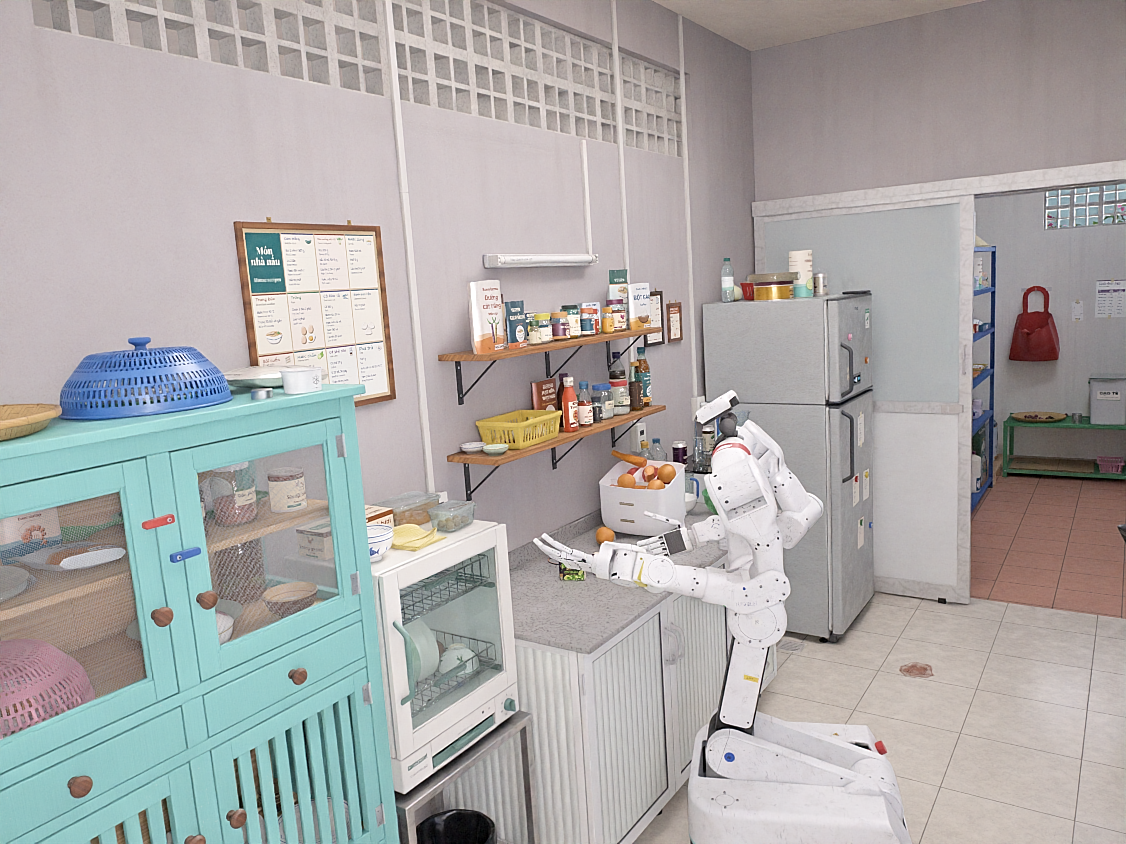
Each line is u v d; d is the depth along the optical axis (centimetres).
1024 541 540.9
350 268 233.3
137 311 184.5
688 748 291.7
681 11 389.1
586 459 338.9
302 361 220.9
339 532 179.7
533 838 243.8
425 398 258.6
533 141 302.4
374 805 190.7
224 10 207.1
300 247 219.1
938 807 281.4
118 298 180.9
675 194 396.0
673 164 393.3
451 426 271.0
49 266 169.2
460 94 281.5
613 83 359.5
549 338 285.6
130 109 181.7
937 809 280.4
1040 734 320.6
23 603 131.9
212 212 198.7
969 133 413.6
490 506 289.0
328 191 226.9
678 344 403.8
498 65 291.1
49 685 133.0
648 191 374.2
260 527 168.5
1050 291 703.1
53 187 169.3
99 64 176.0
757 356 404.4
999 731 324.5
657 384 387.3
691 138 409.1
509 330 267.3
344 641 181.8
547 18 307.6
